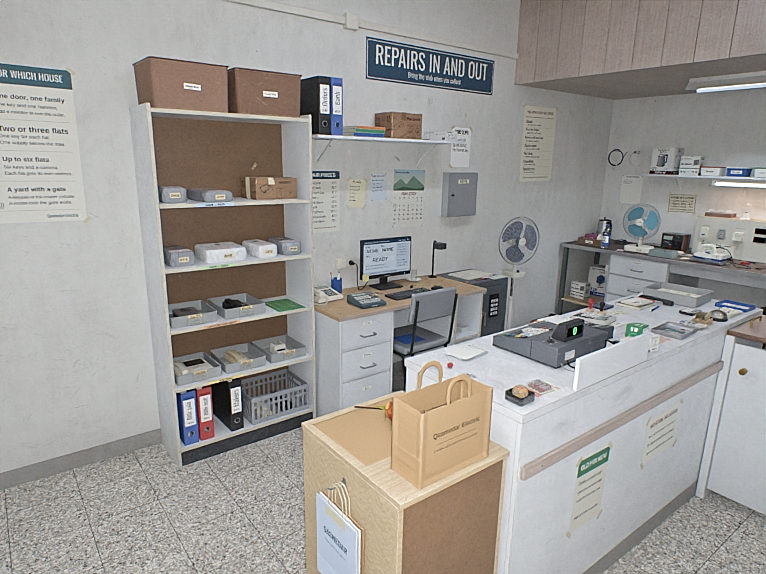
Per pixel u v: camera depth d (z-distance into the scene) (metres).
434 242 3.966
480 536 1.579
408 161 3.759
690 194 4.746
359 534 1.455
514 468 1.590
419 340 3.485
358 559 1.479
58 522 2.378
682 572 2.152
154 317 2.777
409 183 3.805
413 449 1.371
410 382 1.947
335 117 2.998
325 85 2.917
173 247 2.738
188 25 2.688
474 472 1.474
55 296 2.576
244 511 2.474
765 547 2.302
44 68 2.361
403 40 3.516
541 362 1.915
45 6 2.318
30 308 2.522
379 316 3.174
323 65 3.196
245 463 2.862
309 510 1.751
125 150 2.631
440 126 3.875
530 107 4.447
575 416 1.728
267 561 2.171
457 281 3.917
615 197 5.314
